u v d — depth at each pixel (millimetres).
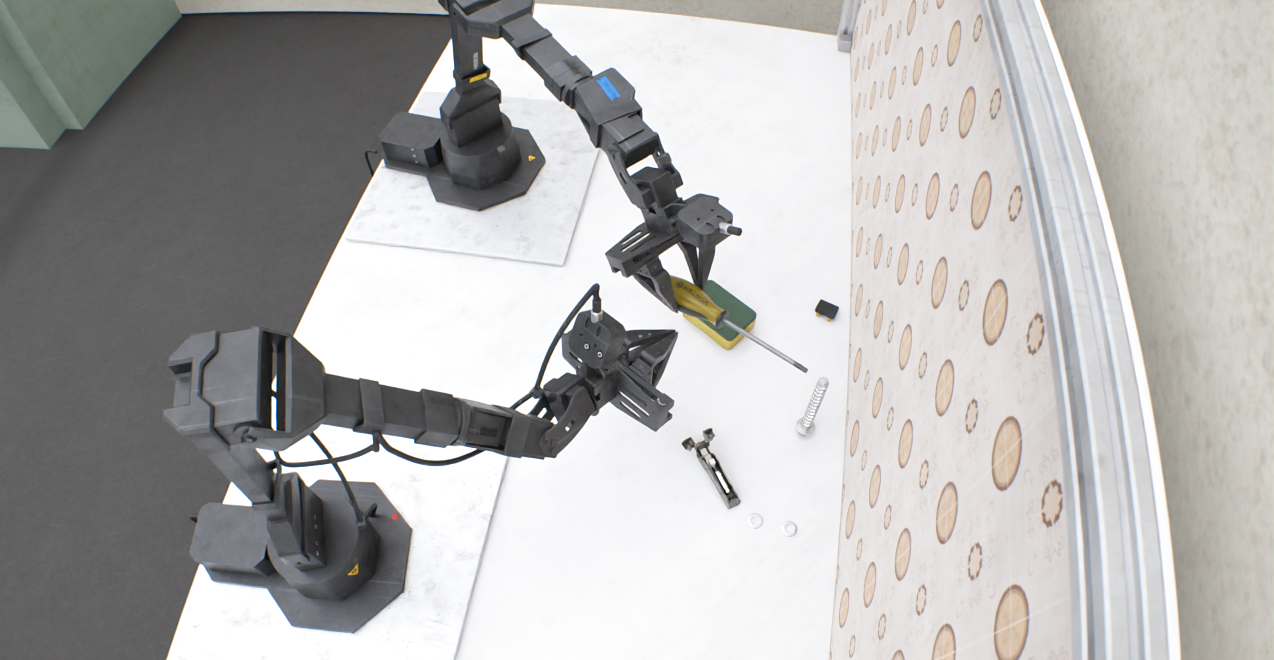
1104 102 513
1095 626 254
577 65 819
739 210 1223
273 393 668
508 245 1170
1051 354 341
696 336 1094
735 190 1246
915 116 823
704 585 905
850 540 868
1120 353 309
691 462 991
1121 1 485
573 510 955
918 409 671
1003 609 406
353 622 853
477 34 852
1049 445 386
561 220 1197
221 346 554
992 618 419
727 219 764
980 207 561
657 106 1359
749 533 940
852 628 773
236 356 551
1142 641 244
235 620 854
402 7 2703
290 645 842
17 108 2214
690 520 949
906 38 908
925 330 685
